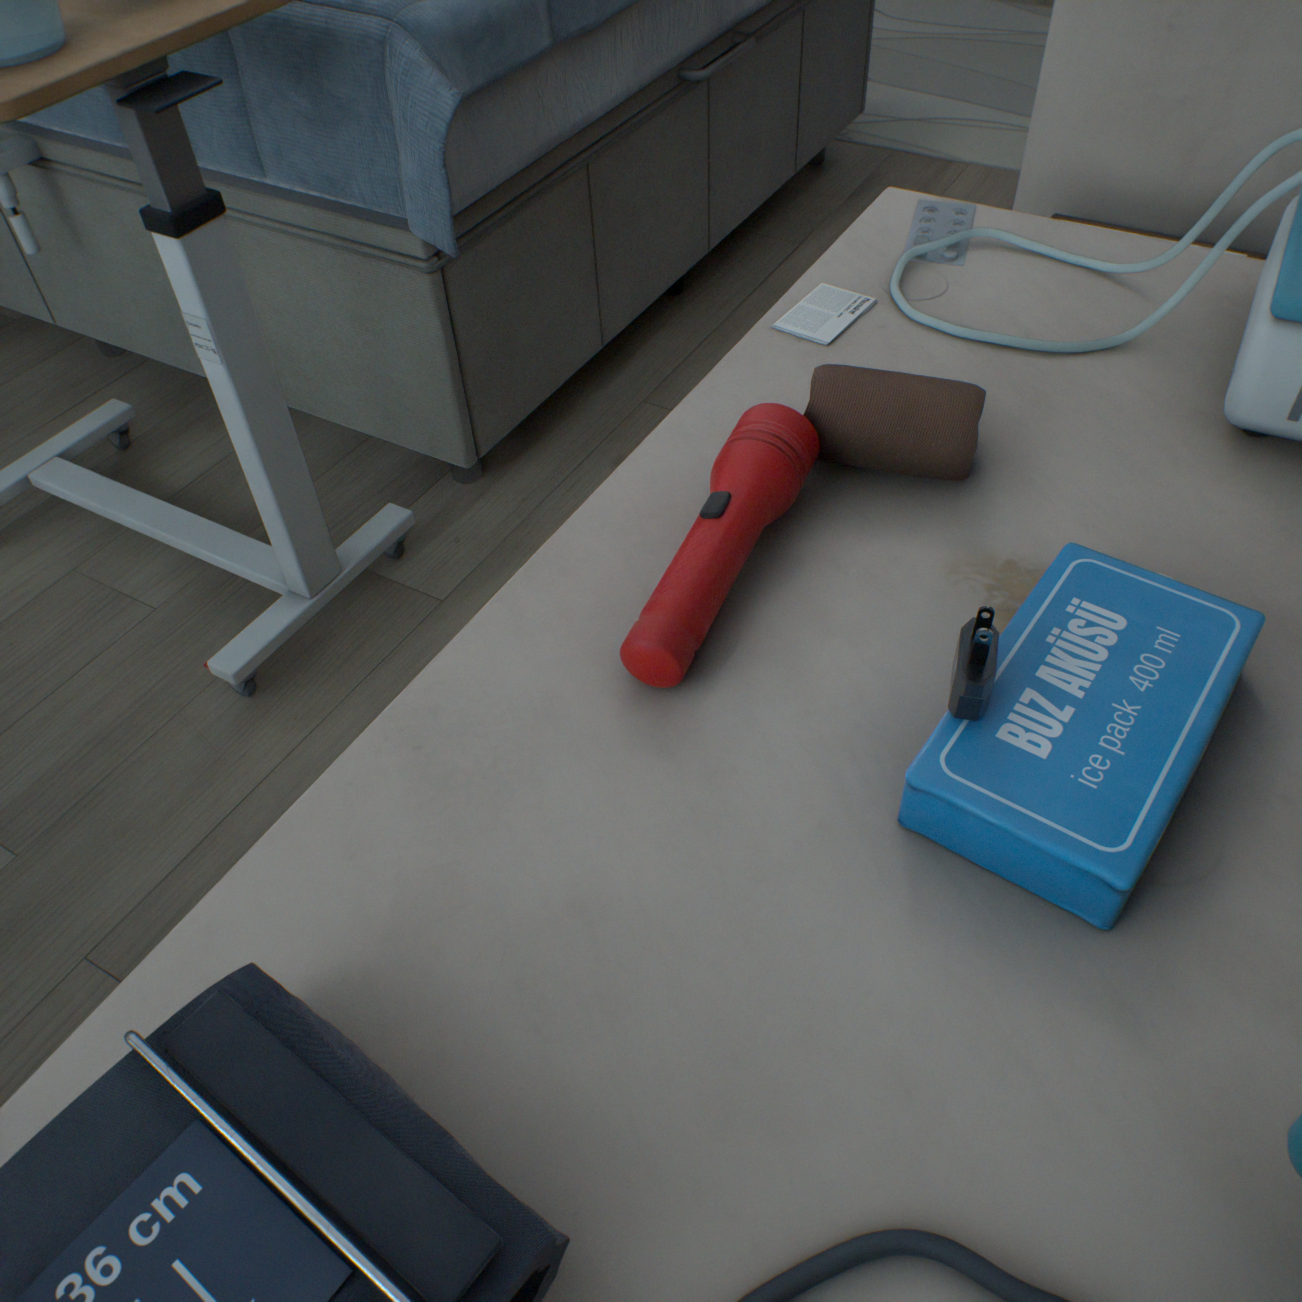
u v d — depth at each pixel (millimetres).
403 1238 290
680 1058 366
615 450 1937
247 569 1629
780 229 2484
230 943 402
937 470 552
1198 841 415
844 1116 351
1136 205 1050
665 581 484
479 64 1381
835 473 577
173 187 1164
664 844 424
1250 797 428
